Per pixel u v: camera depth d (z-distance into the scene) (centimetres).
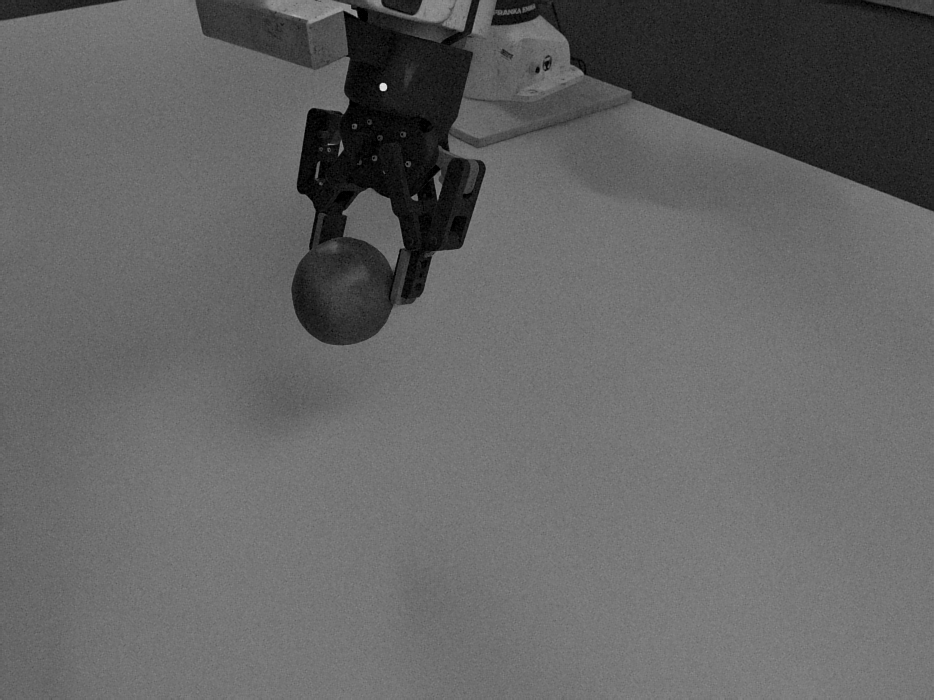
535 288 85.5
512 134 117.1
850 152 215.0
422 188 56.2
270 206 99.7
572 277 87.3
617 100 127.8
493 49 121.8
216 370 73.9
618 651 51.5
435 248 53.2
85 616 53.1
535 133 119.0
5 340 77.2
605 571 56.5
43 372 73.4
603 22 260.6
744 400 71.3
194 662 50.5
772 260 90.7
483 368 74.6
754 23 222.0
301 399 70.8
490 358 75.8
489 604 54.3
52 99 128.8
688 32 238.6
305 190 59.0
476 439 67.0
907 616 53.7
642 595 55.0
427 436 67.3
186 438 66.7
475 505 61.3
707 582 55.8
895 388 72.9
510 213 98.8
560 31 133.2
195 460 64.7
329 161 59.5
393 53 50.3
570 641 52.1
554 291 85.0
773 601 54.6
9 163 109.3
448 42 50.8
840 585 55.7
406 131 53.4
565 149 114.4
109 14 168.8
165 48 150.2
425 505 61.2
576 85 131.1
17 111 124.6
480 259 90.1
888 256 91.7
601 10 259.4
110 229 94.7
